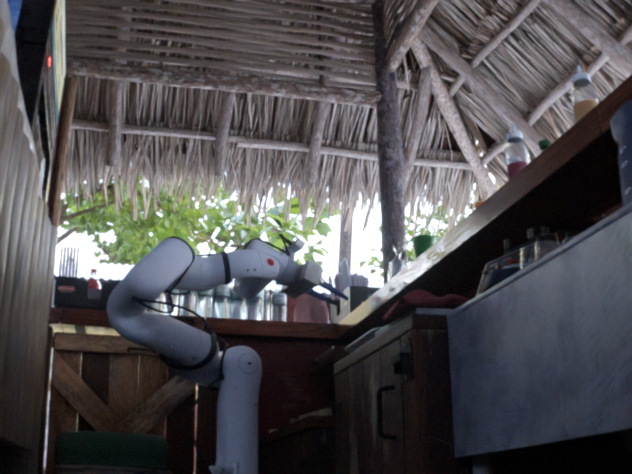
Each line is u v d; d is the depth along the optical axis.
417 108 3.983
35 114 1.502
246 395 1.630
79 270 6.177
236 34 3.386
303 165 4.123
